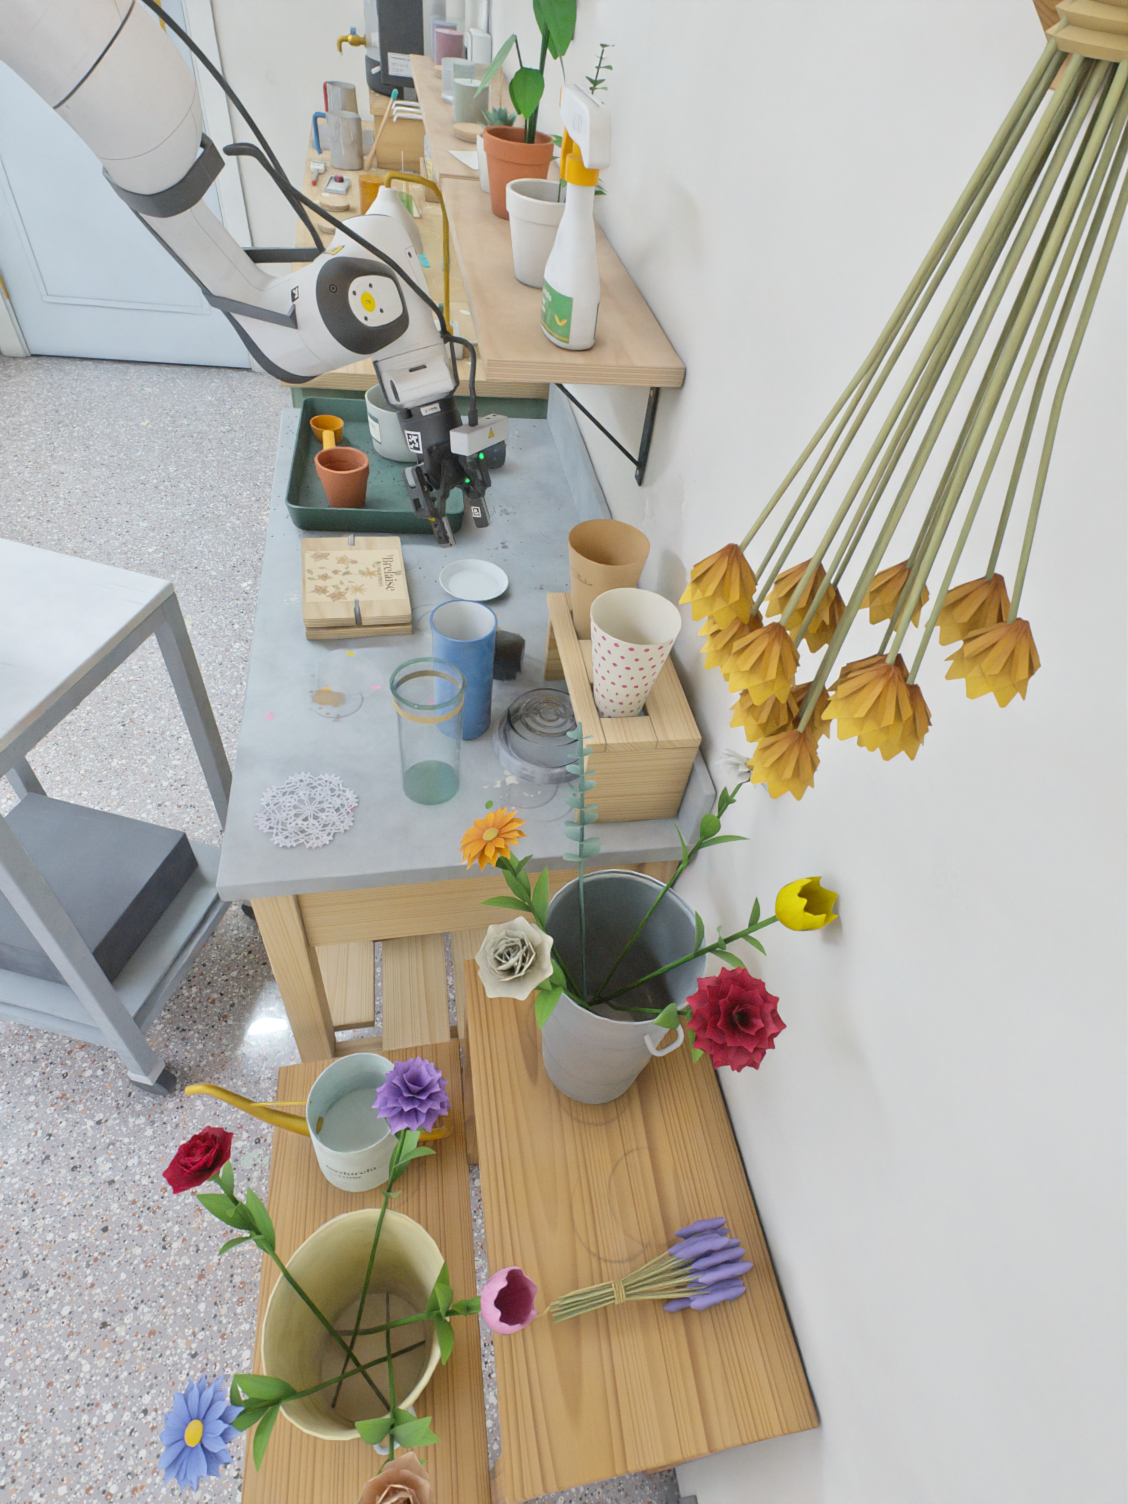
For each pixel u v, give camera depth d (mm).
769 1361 729
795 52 629
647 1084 878
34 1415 1135
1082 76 110
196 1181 629
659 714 854
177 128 701
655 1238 781
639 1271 761
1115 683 373
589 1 1200
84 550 2430
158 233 807
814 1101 681
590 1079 794
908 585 175
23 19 620
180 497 2681
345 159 2379
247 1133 1393
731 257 756
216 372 3321
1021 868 435
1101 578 378
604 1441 680
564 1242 770
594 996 827
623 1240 777
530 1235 770
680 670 946
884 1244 592
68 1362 1175
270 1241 701
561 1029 742
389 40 2280
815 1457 727
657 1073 887
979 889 467
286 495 1224
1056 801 409
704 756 884
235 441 2970
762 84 684
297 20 2663
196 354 3301
